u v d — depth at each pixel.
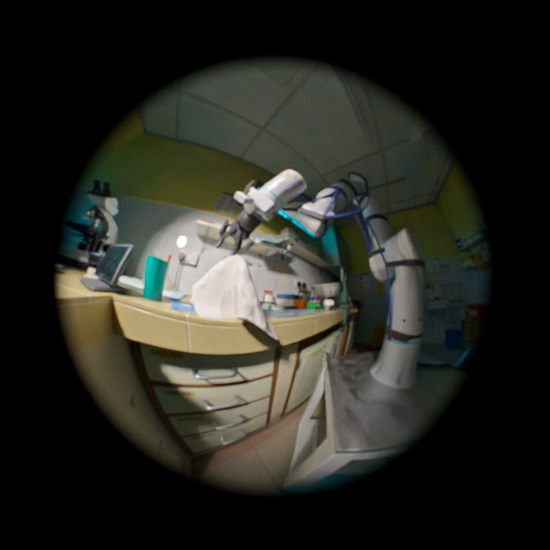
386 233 0.191
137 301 0.065
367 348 1.059
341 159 0.615
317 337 0.452
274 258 1.029
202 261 0.627
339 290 0.870
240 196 0.179
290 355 0.330
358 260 1.859
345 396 0.083
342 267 1.510
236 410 0.138
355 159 0.502
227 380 0.175
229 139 0.449
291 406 0.294
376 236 0.228
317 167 0.923
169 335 0.097
